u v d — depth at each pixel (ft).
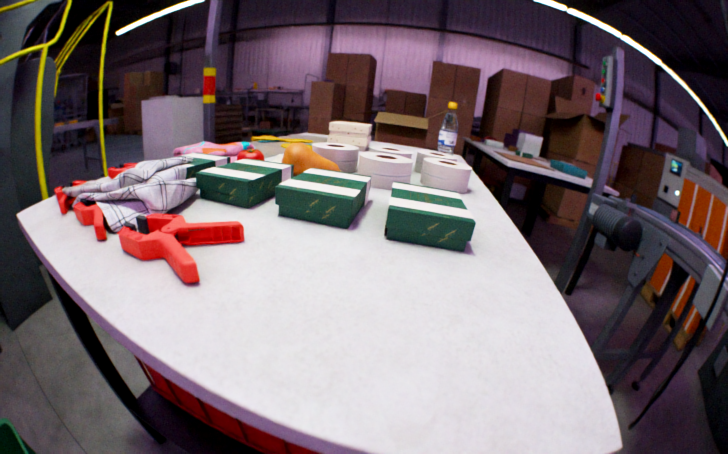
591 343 3.591
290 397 0.420
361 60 14.014
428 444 0.352
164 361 0.429
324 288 0.730
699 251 1.019
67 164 11.669
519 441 0.336
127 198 0.913
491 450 0.329
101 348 1.323
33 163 3.075
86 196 0.895
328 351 0.531
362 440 0.358
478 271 0.883
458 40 28.419
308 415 0.391
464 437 0.360
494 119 11.913
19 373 1.240
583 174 4.451
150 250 0.716
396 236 1.037
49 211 0.887
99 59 43.528
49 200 1.003
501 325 0.634
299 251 0.898
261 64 36.099
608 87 2.607
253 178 1.179
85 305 0.515
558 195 9.518
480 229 1.247
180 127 8.362
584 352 0.520
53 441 0.853
